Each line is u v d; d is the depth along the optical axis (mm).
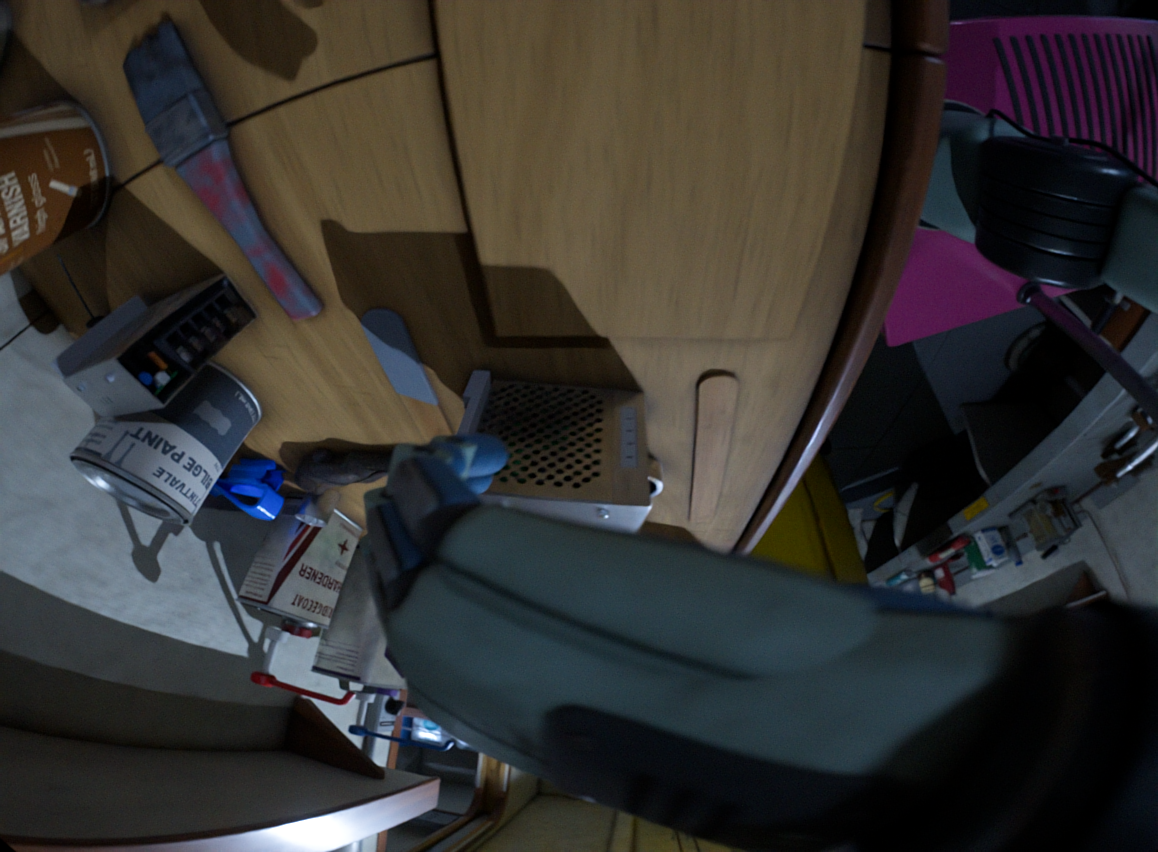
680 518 418
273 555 369
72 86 66
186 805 110
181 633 301
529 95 117
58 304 194
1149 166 200
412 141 140
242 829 110
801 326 214
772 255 169
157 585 294
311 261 189
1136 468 688
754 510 401
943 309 502
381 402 285
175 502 201
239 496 445
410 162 148
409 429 310
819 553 859
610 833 892
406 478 69
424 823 769
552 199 154
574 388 262
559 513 210
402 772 392
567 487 205
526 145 135
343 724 496
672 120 123
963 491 1773
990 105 246
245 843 99
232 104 111
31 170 71
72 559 206
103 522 252
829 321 209
